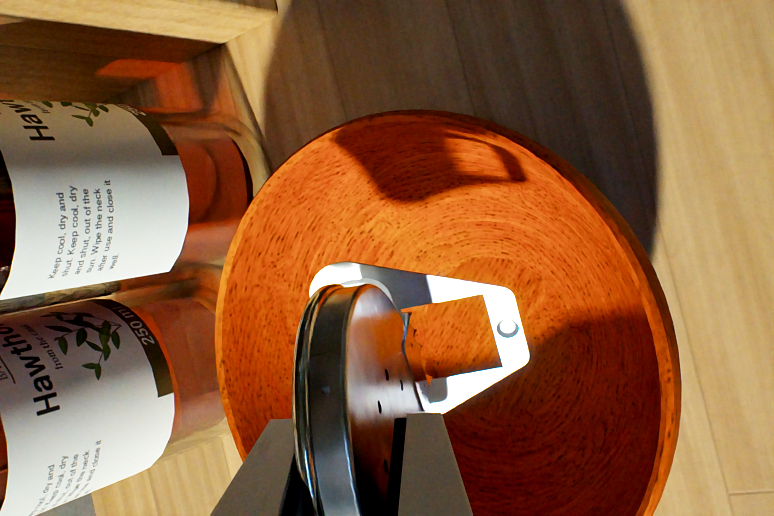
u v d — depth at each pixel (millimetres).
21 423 220
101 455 243
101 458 243
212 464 314
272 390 242
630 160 222
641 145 220
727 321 214
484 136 188
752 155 207
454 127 190
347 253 244
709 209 213
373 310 153
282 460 128
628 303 203
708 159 212
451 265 243
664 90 216
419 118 192
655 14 215
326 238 239
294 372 131
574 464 220
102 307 264
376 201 234
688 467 223
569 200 201
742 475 216
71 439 232
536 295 231
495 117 241
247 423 234
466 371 245
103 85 302
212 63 293
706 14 209
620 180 224
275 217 227
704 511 222
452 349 247
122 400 246
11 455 217
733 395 215
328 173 222
